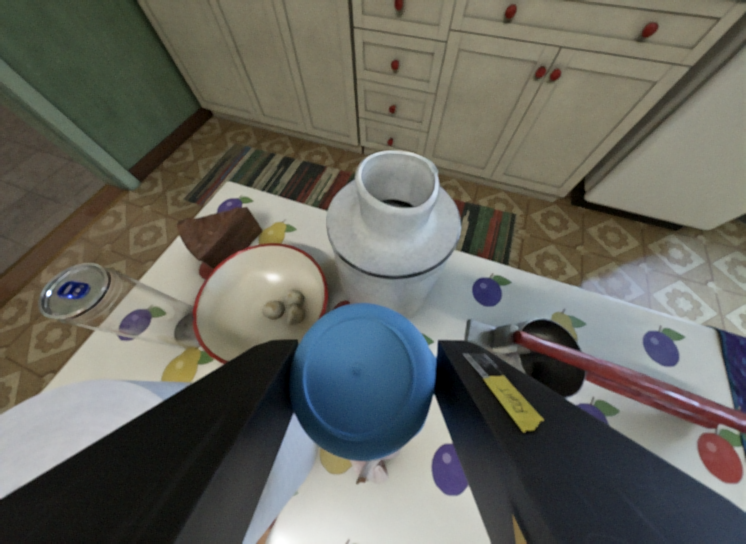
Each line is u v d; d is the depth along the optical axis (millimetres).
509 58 934
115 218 1417
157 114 1508
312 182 1517
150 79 1420
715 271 1223
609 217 1377
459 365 79
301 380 80
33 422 109
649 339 345
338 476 282
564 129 1065
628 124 967
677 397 245
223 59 1363
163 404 61
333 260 407
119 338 355
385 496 274
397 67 1061
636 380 240
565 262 1255
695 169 992
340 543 258
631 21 761
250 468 57
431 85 1098
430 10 900
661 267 1236
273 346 90
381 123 1340
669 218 1193
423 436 298
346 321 86
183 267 405
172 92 1543
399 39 999
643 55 805
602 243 1303
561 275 1224
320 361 82
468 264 401
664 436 295
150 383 126
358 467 260
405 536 259
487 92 1051
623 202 1207
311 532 262
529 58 909
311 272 362
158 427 54
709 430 297
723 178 984
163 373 333
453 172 1495
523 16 832
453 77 1050
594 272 1229
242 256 352
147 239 1350
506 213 1393
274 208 457
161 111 1522
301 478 238
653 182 1086
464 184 1499
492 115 1119
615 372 239
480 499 59
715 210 1092
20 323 1150
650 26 733
